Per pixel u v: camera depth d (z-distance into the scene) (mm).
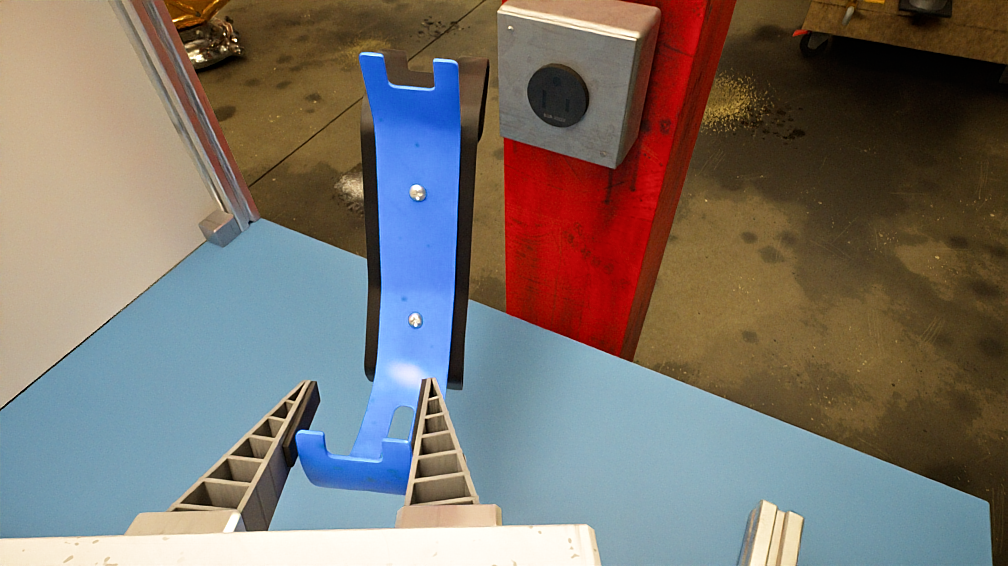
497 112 2096
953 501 444
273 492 164
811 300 1477
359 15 2664
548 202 658
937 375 1322
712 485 455
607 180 596
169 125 568
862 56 2305
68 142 490
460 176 242
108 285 567
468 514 138
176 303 593
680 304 1477
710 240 1630
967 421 1245
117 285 576
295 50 2447
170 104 549
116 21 492
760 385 1314
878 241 1613
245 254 639
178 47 518
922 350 1369
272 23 2625
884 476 457
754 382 1319
